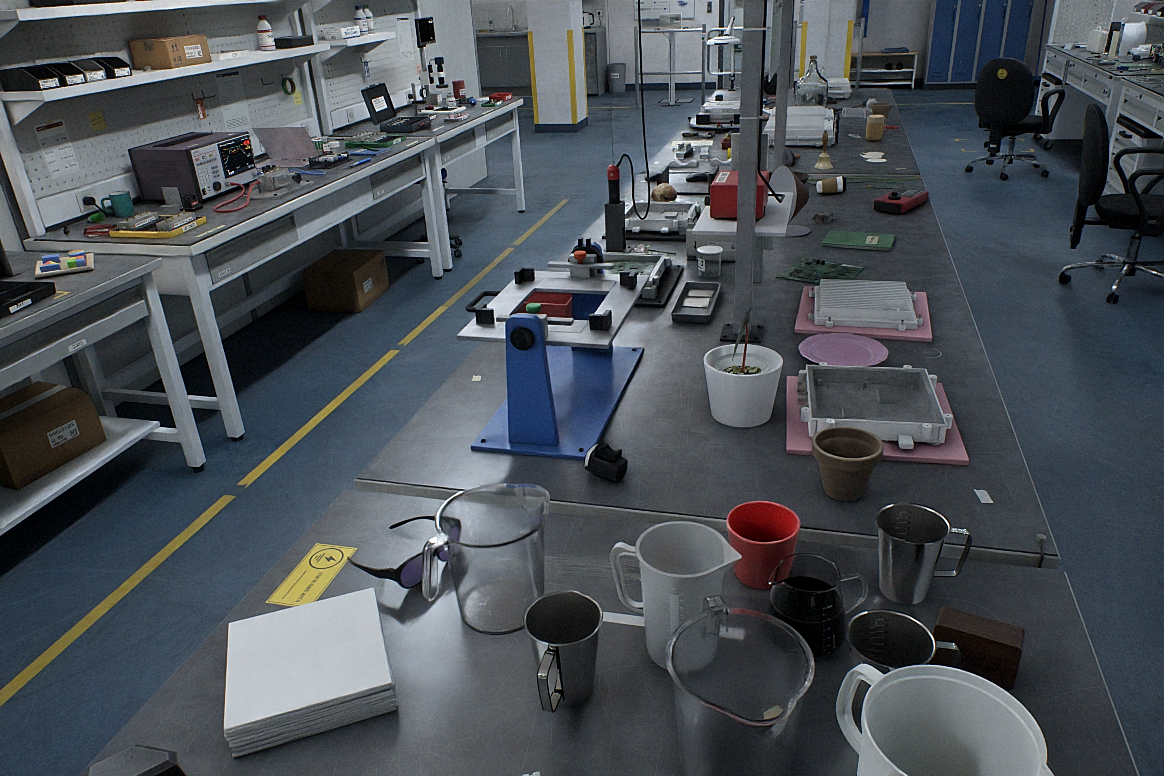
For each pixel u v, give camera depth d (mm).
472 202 7049
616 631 1190
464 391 1901
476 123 5543
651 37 12577
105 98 3615
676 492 1496
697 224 2100
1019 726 812
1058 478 2992
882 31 11769
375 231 5742
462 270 5431
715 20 12252
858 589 1245
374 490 1589
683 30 10827
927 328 2065
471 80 7377
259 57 4220
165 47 3656
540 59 9592
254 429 3613
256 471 3297
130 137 3760
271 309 4899
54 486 2900
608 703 1074
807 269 2526
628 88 12980
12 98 3118
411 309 4834
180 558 2816
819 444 1464
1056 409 3437
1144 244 5249
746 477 1529
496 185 7575
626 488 1516
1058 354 3898
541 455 1627
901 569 1175
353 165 4260
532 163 8373
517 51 12594
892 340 2040
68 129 3451
